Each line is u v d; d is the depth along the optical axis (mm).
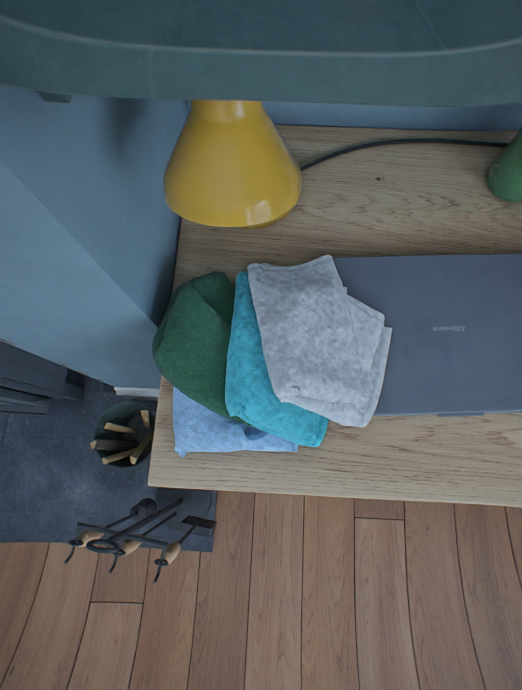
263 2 188
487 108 606
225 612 1092
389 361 511
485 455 499
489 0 183
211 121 272
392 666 1059
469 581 1108
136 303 436
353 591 1102
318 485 492
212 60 185
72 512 1159
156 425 515
